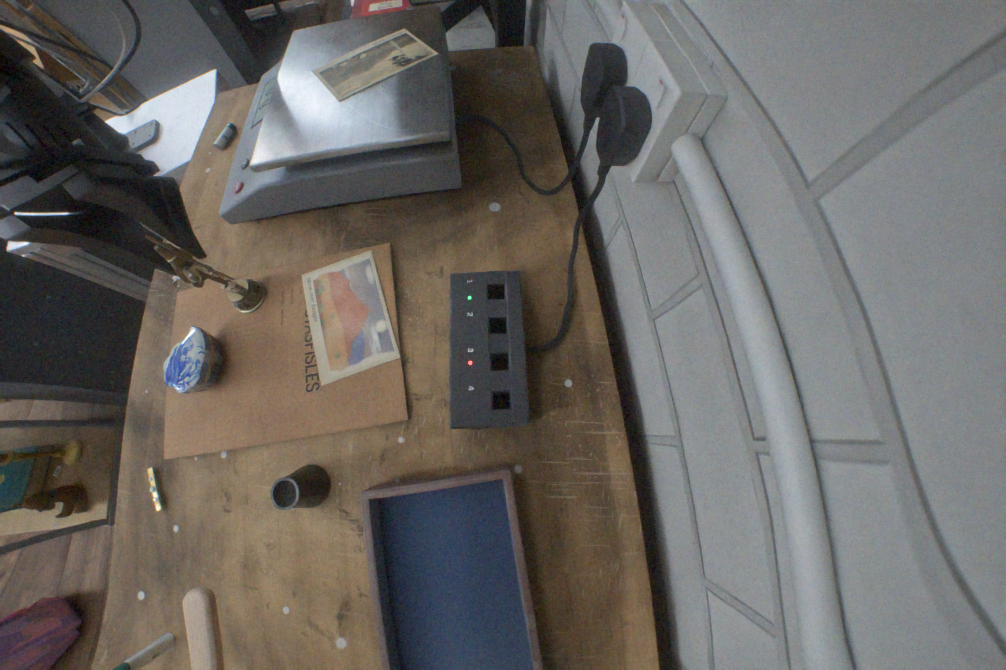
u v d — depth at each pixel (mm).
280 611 250
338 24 363
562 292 343
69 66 755
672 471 271
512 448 297
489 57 463
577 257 356
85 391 809
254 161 288
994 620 71
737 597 183
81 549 979
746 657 168
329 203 357
